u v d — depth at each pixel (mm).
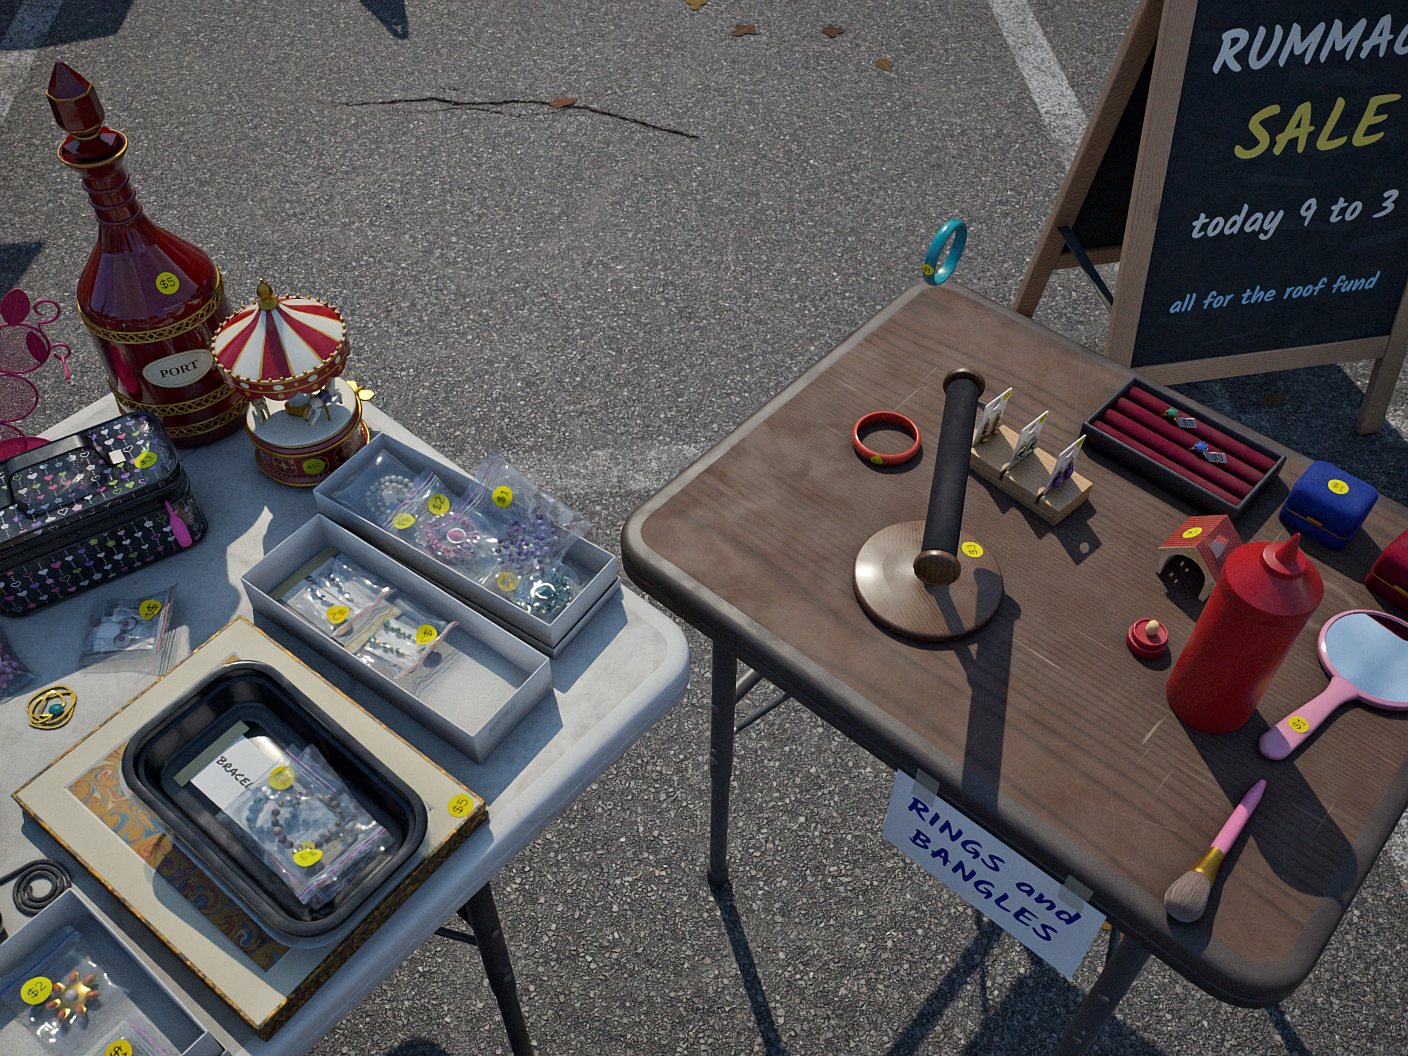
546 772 1157
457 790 1116
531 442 2471
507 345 2655
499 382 2582
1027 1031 1740
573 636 1250
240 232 2904
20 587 1240
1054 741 1181
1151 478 1387
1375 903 1863
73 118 1171
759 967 1797
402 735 1182
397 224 2927
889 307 1588
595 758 1176
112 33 3486
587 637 1256
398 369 2606
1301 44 2000
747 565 1316
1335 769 1163
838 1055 1718
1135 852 1108
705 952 1810
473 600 1262
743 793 1976
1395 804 1140
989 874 1198
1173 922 1067
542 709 1201
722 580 1303
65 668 1229
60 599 1276
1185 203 2127
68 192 3002
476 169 3071
